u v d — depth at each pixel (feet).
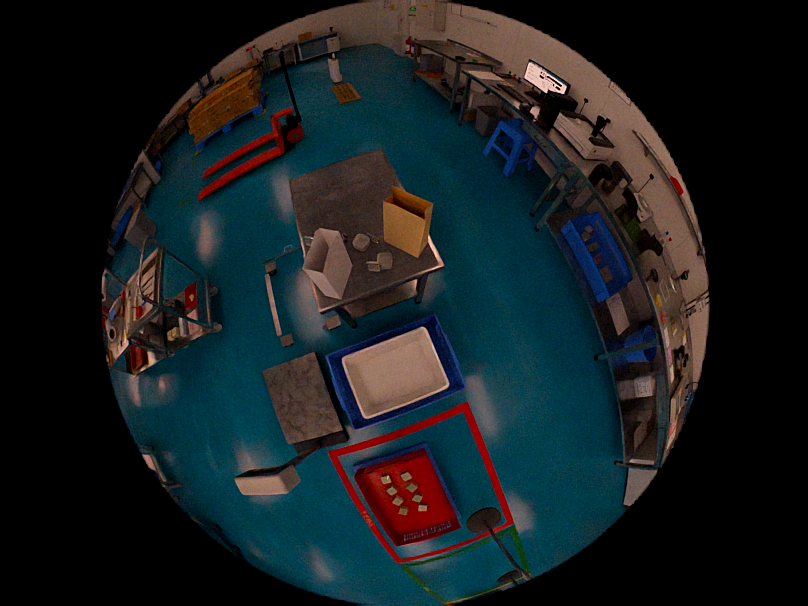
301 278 5.646
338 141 6.985
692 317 2.610
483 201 6.317
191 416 4.541
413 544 3.889
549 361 5.179
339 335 5.305
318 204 3.832
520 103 4.167
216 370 4.972
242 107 7.087
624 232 3.209
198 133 6.619
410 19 6.107
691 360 2.466
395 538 3.604
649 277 2.919
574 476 4.280
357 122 7.306
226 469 4.216
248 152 7.069
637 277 4.784
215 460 4.251
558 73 3.531
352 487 4.375
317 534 3.873
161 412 4.398
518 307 5.523
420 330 4.302
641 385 4.028
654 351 3.821
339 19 7.435
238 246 5.899
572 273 5.802
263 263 5.328
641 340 3.886
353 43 10.985
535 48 3.290
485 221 6.133
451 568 3.520
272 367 4.783
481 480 4.437
